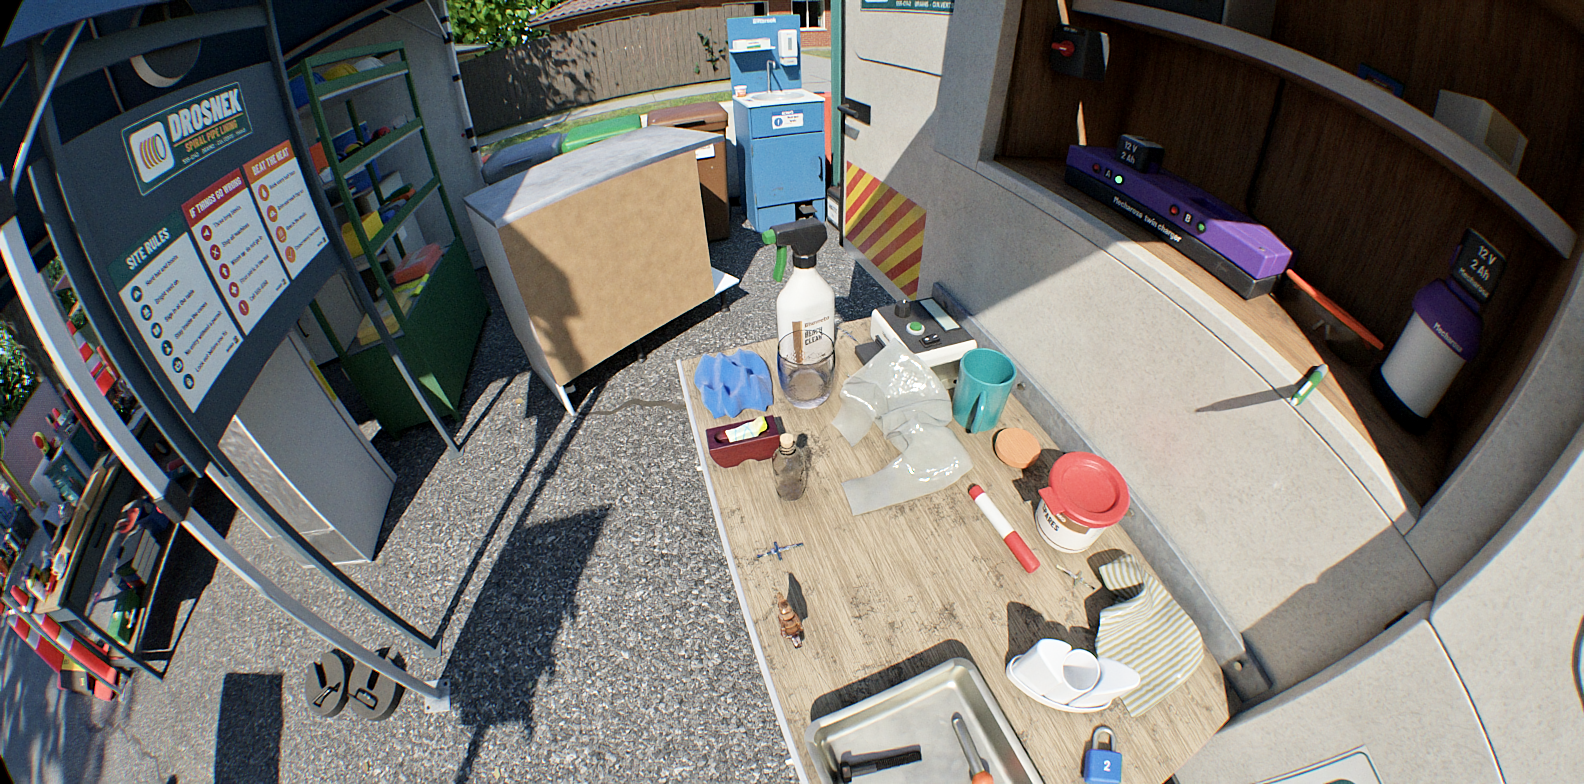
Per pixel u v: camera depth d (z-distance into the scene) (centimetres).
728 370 74.4
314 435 118.5
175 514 35.6
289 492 104.4
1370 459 23.7
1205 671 40.3
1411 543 18.7
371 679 104.2
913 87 107.7
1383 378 28.0
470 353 220.9
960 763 37.9
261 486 98.3
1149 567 51.5
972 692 41.6
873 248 157.7
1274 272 39.2
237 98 51.0
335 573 84.1
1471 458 13.4
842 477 64.4
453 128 231.4
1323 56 30.9
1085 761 35.9
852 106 138.7
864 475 64.5
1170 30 41.7
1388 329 35.2
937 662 46.1
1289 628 31.8
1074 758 36.7
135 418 91.0
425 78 201.5
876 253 156.7
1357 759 17.3
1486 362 19.6
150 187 28.9
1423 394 22.8
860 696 43.9
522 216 141.6
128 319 27.1
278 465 97.4
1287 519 32.7
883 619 50.1
